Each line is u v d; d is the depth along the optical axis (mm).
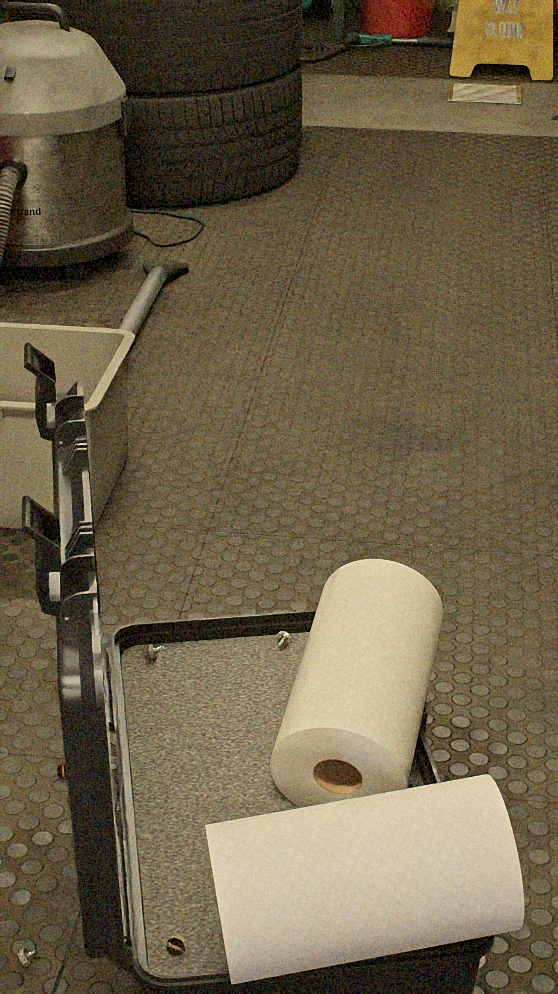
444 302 2766
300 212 3214
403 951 1146
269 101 3227
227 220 3164
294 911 1104
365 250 3008
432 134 3759
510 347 2586
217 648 1568
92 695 1004
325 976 1163
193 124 3141
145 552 1982
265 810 1347
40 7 2698
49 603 1062
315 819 1145
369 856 1116
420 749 1407
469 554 1983
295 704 1329
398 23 4706
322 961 1128
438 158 3576
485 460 2218
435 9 5102
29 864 1465
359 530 2036
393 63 4433
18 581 1917
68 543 1154
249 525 2046
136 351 2559
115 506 2089
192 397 2401
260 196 3309
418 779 1386
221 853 1123
